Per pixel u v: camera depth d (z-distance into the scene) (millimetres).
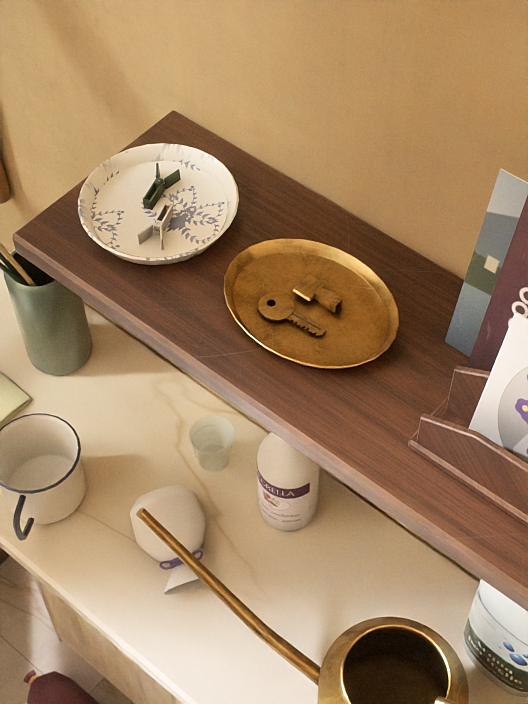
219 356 728
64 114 994
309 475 993
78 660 1888
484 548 646
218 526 1070
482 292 681
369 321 739
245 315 743
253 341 735
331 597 1026
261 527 1069
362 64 698
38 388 1166
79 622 1560
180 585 1027
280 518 1043
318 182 808
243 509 1080
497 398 640
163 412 1146
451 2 619
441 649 883
